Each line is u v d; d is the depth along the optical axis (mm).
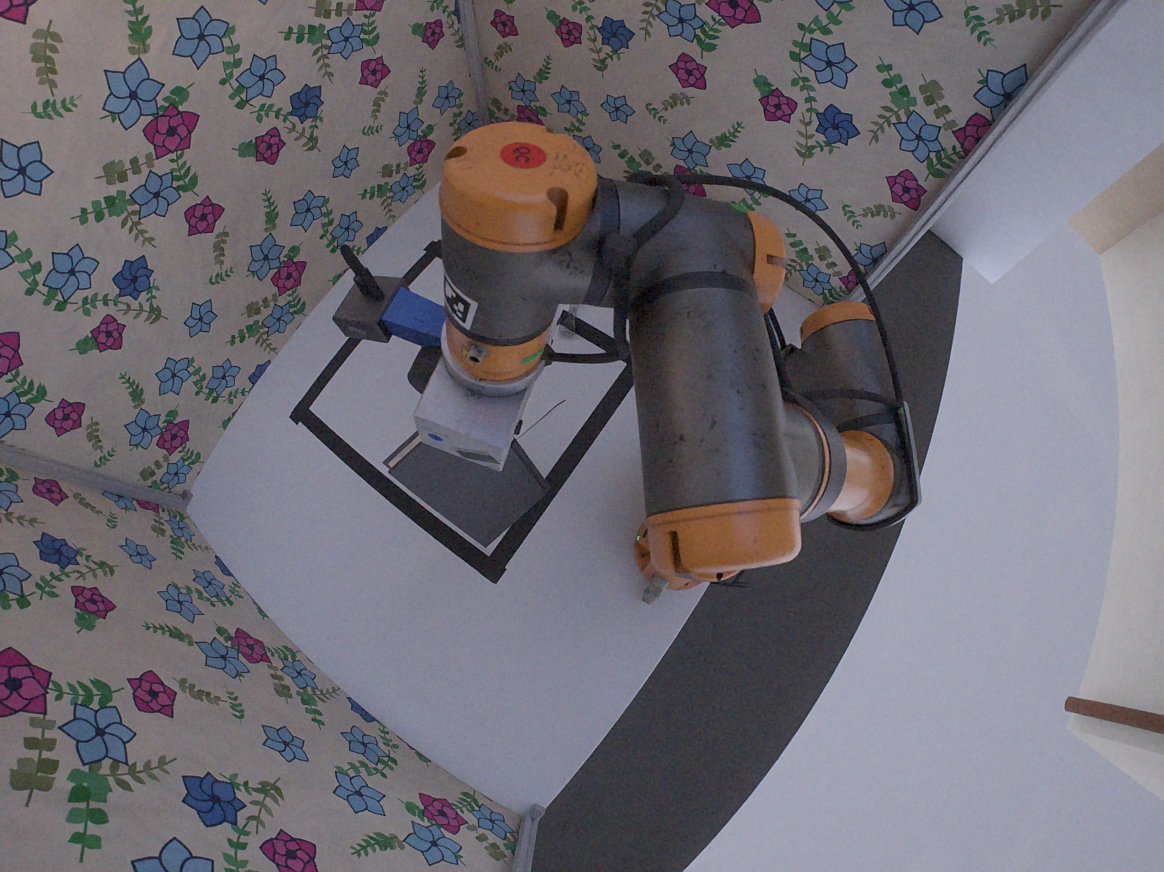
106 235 306
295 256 650
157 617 366
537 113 750
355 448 693
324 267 732
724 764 1214
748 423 152
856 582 1390
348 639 607
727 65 466
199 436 638
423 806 432
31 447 303
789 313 777
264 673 466
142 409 487
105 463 444
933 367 1644
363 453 691
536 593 638
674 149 670
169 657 332
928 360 1653
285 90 415
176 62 254
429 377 282
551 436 704
